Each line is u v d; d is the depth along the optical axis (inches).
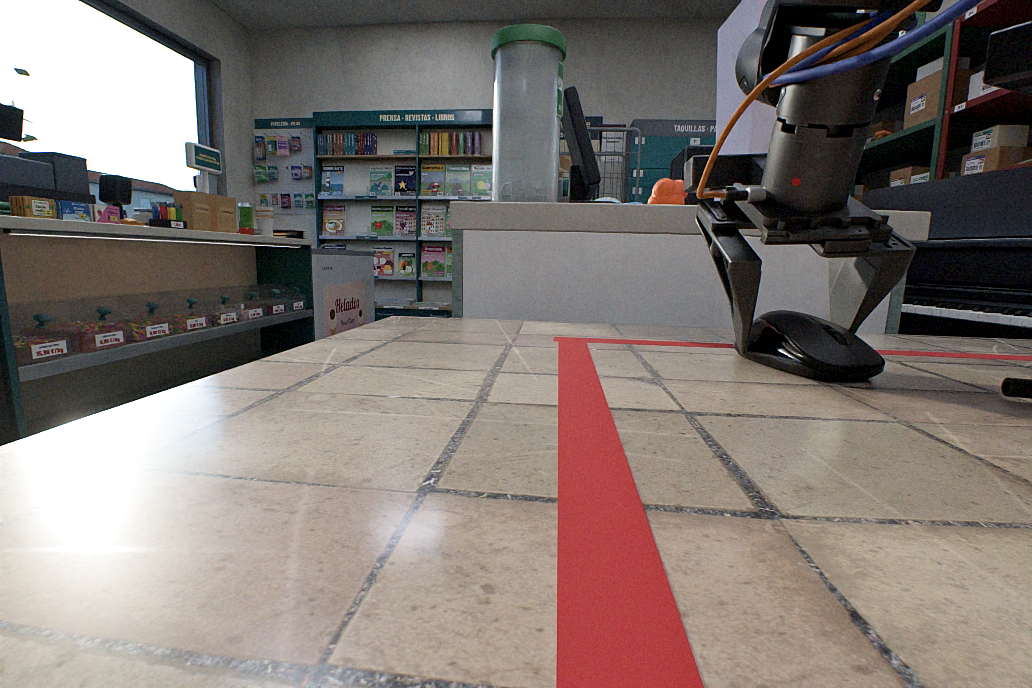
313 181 168.75
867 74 10.52
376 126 159.73
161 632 3.49
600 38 152.43
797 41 11.07
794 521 5.31
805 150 11.74
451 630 3.64
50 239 53.95
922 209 57.54
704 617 3.82
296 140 165.60
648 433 8.05
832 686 3.16
